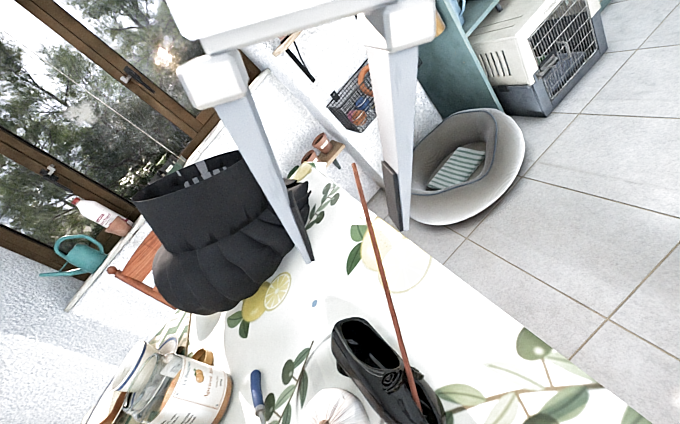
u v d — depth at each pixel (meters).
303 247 0.132
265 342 0.397
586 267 0.856
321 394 0.237
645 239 0.800
